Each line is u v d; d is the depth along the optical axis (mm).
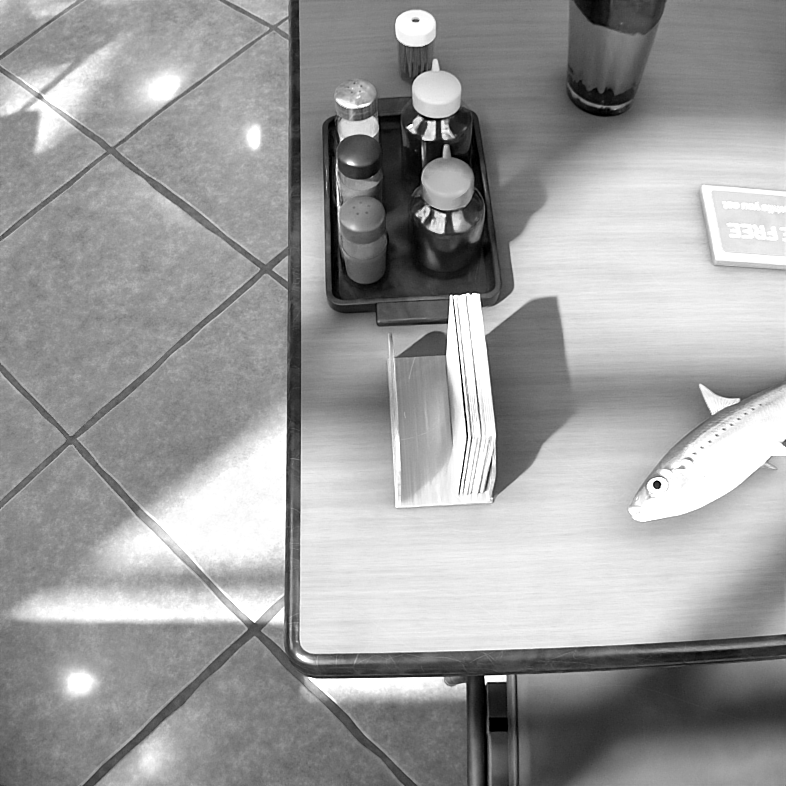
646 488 598
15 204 1788
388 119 785
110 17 1977
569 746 803
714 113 752
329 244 734
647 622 595
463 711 1281
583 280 705
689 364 662
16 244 1745
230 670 1359
